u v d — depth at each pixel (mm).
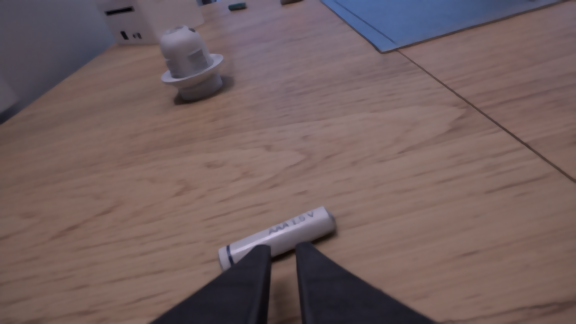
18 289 135
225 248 111
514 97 158
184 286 115
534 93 156
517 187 114
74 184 199
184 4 534
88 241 150
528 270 90
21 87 452
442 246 102
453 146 140
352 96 201
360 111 184
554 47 188
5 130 335
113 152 223
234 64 321
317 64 263
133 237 144
